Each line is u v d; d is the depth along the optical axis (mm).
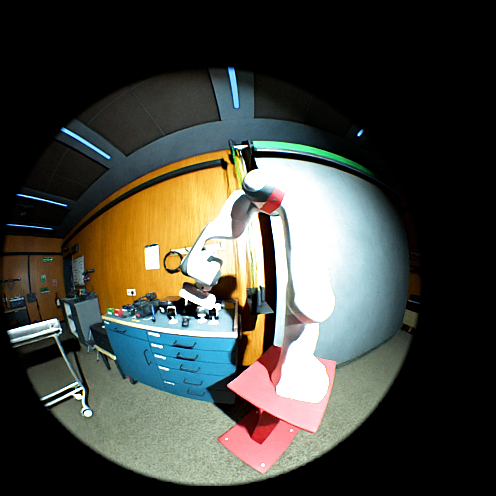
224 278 1195
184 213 1227
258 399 254
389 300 479
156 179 1209
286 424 401
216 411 682
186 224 1232
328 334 743
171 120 557
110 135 468
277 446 236
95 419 298
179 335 675
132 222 1390
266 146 617
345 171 523
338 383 531
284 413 175
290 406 191
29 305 935
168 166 1224
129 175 1210
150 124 540
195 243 470
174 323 764
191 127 680
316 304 179
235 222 382
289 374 257
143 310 868
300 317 208
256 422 505
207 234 438
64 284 2262
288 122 474
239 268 1157
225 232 408
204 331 645
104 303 1657
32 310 1012
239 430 459
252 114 490
